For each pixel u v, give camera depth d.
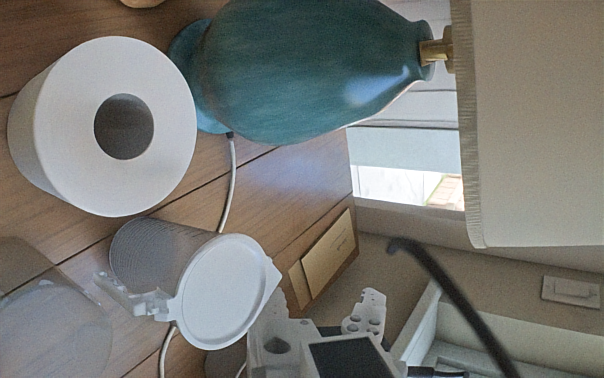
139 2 0.286
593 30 0.084
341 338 0.134
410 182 3.124
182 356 0.396
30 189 0.251
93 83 0.184
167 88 0.224
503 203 0.136
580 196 0.116
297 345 0.151
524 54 0.099
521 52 0.100
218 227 0.424
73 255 0.288
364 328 0.163
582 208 0.120
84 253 0.295
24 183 0.246
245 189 0.453
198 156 0.389
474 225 0.155
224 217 0.424
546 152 0.112
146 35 0.317
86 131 0.185
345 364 0.117
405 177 3.004
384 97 0.252
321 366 0.116
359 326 0.164
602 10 0.080
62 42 0.254
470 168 0.130
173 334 0.384
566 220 0.131
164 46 0.335
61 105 0.171
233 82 0.264
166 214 0.364
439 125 1.593
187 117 0.240
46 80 0.162
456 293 0.050
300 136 0.302
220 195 0.421
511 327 0.523
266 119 0.279
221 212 0.426
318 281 0.610
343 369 0.114
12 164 0.237
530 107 0.106
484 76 0.109
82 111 0.181
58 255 0.275
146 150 0.218
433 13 1.363
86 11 0.265
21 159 0.205
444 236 0.739
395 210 0.764
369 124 1.829
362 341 0.131
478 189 0.135
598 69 0.088
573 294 0.505
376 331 0.158
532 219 0.138
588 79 0.091
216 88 0.276
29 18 0.227
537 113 0.106
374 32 0.225
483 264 0.664
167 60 0.220
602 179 0.106
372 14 0.228
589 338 0.432
